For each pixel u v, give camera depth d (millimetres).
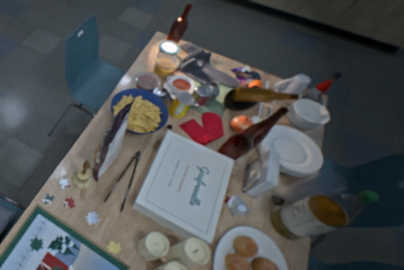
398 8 2425
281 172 1113
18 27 2814
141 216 1001
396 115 2248
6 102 2246
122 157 1139
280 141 1154
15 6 3025
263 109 1300
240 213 1012
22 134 2072
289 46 2724
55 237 946
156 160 1051
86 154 1143
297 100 1215
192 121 1246
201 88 1243
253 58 2612
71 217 994
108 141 852
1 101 2251
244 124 1173
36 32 2773
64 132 2089
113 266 897
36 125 2121
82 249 925
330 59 2625
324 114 1187
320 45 2742
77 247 928
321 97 1225
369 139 2107
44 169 1910
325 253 1634
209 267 909
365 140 2101
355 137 2115
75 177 1057
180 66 1434
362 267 1040
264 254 929
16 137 2056
